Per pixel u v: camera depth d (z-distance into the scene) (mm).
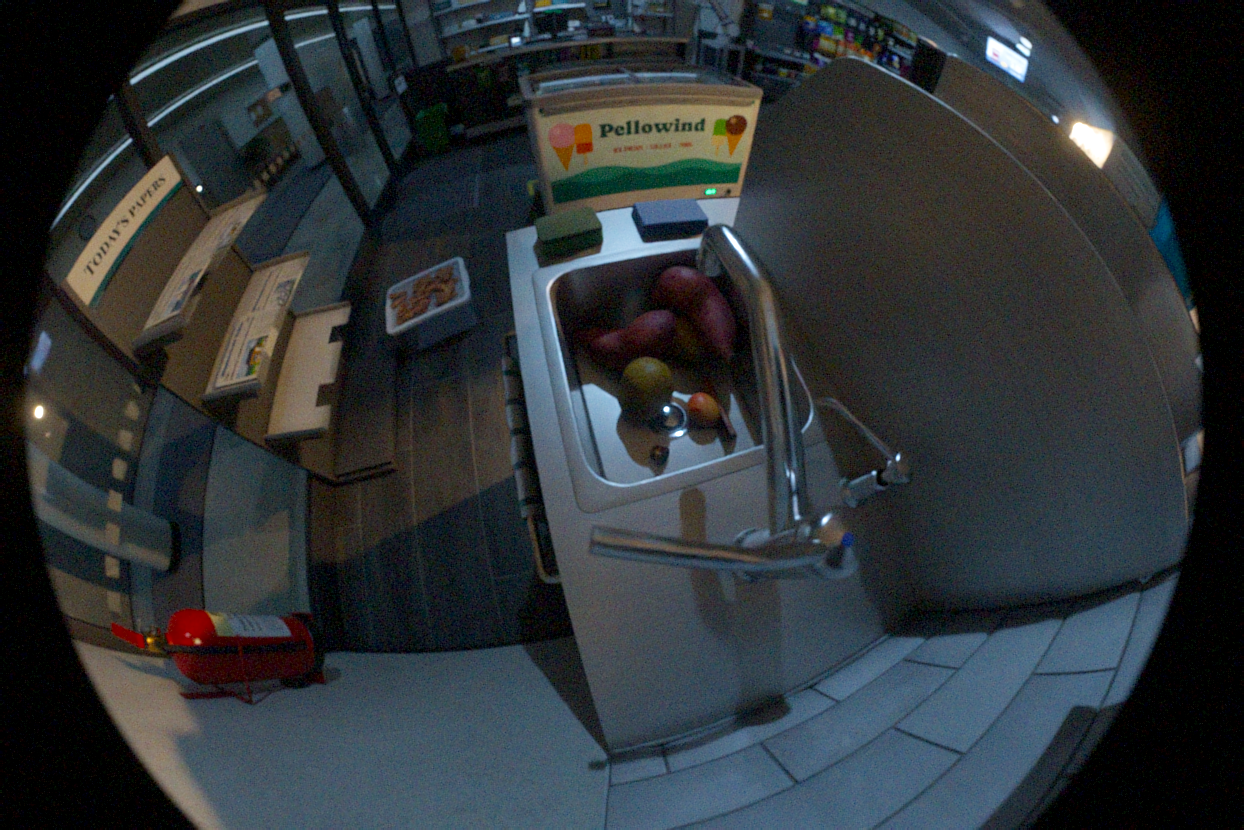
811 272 362
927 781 53
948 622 195
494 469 1328
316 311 1149
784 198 359
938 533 234
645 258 484
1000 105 71
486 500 1273
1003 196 105
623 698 249
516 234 517
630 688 253
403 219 2193
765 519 317
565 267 472
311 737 201
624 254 481
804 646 258
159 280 367
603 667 263
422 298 1438
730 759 169
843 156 241
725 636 271
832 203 286
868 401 323
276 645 357
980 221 134
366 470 1287
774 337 195
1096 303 56
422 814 120
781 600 281
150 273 321
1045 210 75
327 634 902
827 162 266
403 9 1917
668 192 1874
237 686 265
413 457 1354
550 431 366
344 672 595
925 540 252
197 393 565
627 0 2648
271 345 719
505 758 240
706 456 498
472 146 2757
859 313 305
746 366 502
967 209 141
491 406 1450
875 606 265
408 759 215
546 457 353
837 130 231
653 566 304
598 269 482
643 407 473
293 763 125
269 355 709
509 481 1306
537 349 412
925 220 186
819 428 355
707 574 298
